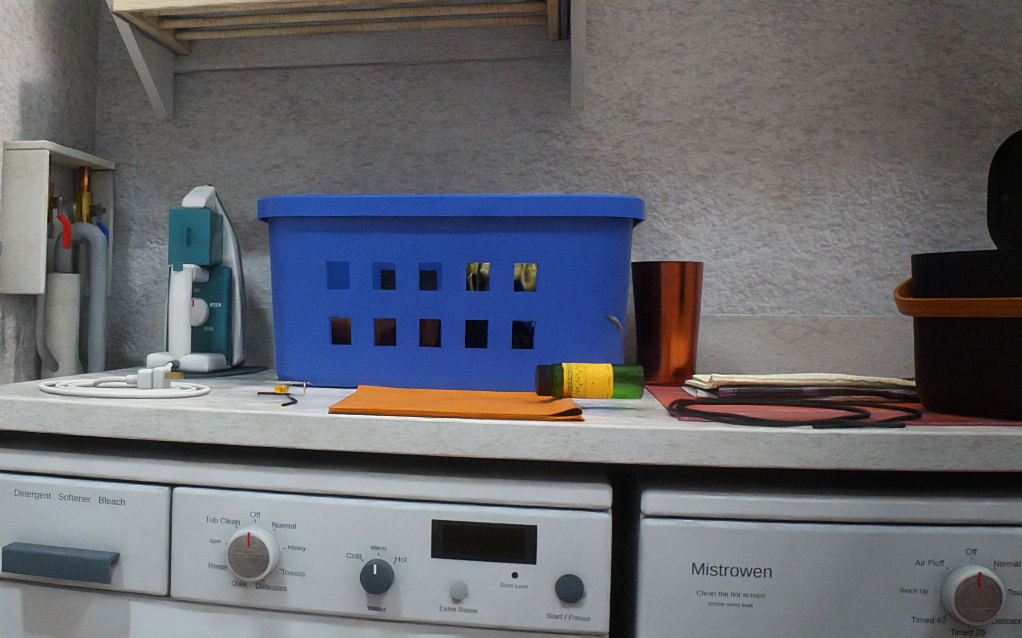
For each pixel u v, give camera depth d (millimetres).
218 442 1003
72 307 1531
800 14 1472
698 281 1317
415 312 1253
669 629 890
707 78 1502
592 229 1207
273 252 1316
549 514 927
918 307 964
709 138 1495
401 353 1256
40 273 1434
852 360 1406
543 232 1220
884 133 1429
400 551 959
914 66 1423
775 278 1456
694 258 1488
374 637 966
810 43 1465
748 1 1493
